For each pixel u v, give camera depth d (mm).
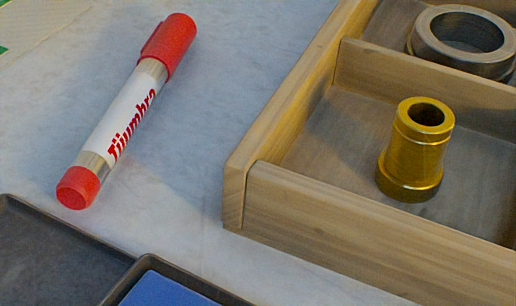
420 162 334
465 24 439
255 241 331
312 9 470
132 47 427
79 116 381
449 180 361
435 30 438
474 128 388
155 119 384
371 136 380
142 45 429
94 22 442
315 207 301
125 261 311
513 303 289
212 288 292
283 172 307
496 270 283
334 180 355
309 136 376
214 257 323
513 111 373
